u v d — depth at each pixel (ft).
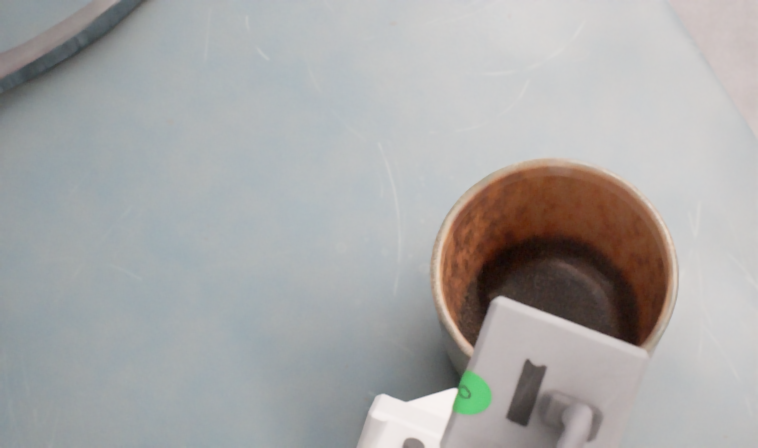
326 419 1.800
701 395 1.776
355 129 1.949
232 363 1.837
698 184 1.882
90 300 1.883
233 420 1.808
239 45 2.011
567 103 1.940
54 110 1.994
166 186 1.937
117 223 1.922
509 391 0.986
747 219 1.859
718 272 1.835
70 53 2.002
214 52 2.010
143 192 1.937
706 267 1.838
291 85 1.981
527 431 0.983
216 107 1.977
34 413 1.830
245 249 1.895
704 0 5.685
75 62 2.021
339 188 1.918
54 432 1.819
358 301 1.856
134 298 1.880
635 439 1.762
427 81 1.968
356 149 1.937
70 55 2.011
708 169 1.889
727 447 1.749
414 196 1.905
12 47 2.038
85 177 1.952
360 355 1.828
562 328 0.986
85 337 1.864
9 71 1.961
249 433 1.800
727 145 1.900
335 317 1.850
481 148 1.924
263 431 1.800
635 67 1.953
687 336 1.806
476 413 0.985
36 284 1.898
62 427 1.821
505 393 0.986
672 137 1.910
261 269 1.882
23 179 1.958
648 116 1.924
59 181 1.952
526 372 0.984
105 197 1.938
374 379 1.815
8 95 2.009
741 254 1.841
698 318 1.814
